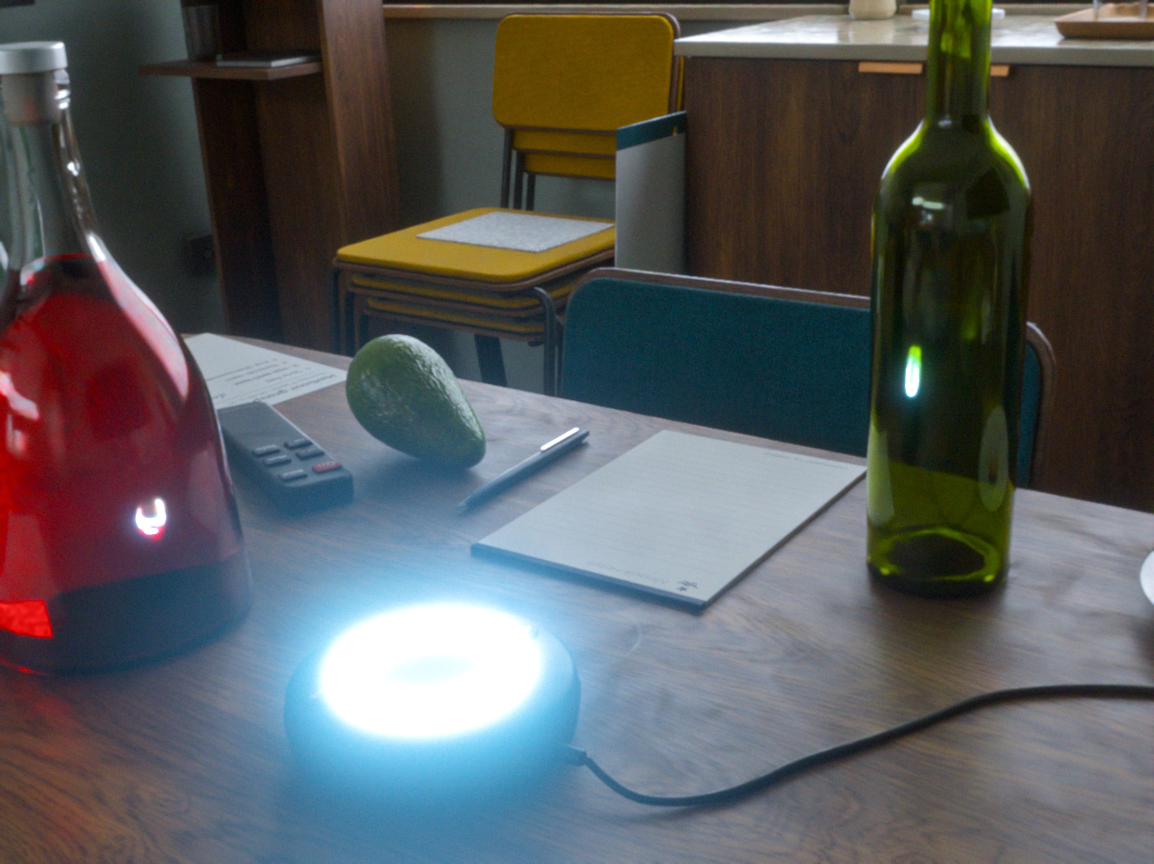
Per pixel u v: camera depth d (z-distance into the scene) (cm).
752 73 205.2
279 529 84.0
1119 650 66.2
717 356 107.6
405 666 60.6
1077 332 188.6
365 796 56.3
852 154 199.9
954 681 64.3
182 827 56.7
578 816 56.1
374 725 57.0
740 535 79.3
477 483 89.2
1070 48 175.9
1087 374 189.5
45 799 59.0
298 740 57.9
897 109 193.9
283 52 283.5
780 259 211.9
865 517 81.6
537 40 256.1
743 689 64.5
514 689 59.1
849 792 56.8
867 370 100.9
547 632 63.6
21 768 61.2
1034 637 67.7
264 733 62.9
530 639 63.0
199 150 325.8
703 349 108.2
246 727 63.5
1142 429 187.4
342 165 279.7
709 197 215.9
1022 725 60.7
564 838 54.8
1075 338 189.0
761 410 106.0
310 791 58.6
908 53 188.3
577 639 69.7
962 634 68.3
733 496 84.5
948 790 56.6
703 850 53.8
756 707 63.1
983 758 58.6
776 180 208.2
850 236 203.9
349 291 246.9
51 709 65.8
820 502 83.1
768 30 216.8
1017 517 80.7
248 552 81.1
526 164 270.5
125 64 306.2
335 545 81.4
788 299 104.3
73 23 294.6
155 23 310.6
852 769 58.3
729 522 81.0
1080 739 59.5
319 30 271.3
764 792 57.1
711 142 212.8
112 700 66.3
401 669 60.4
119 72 305.4
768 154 207.7
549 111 256.4
